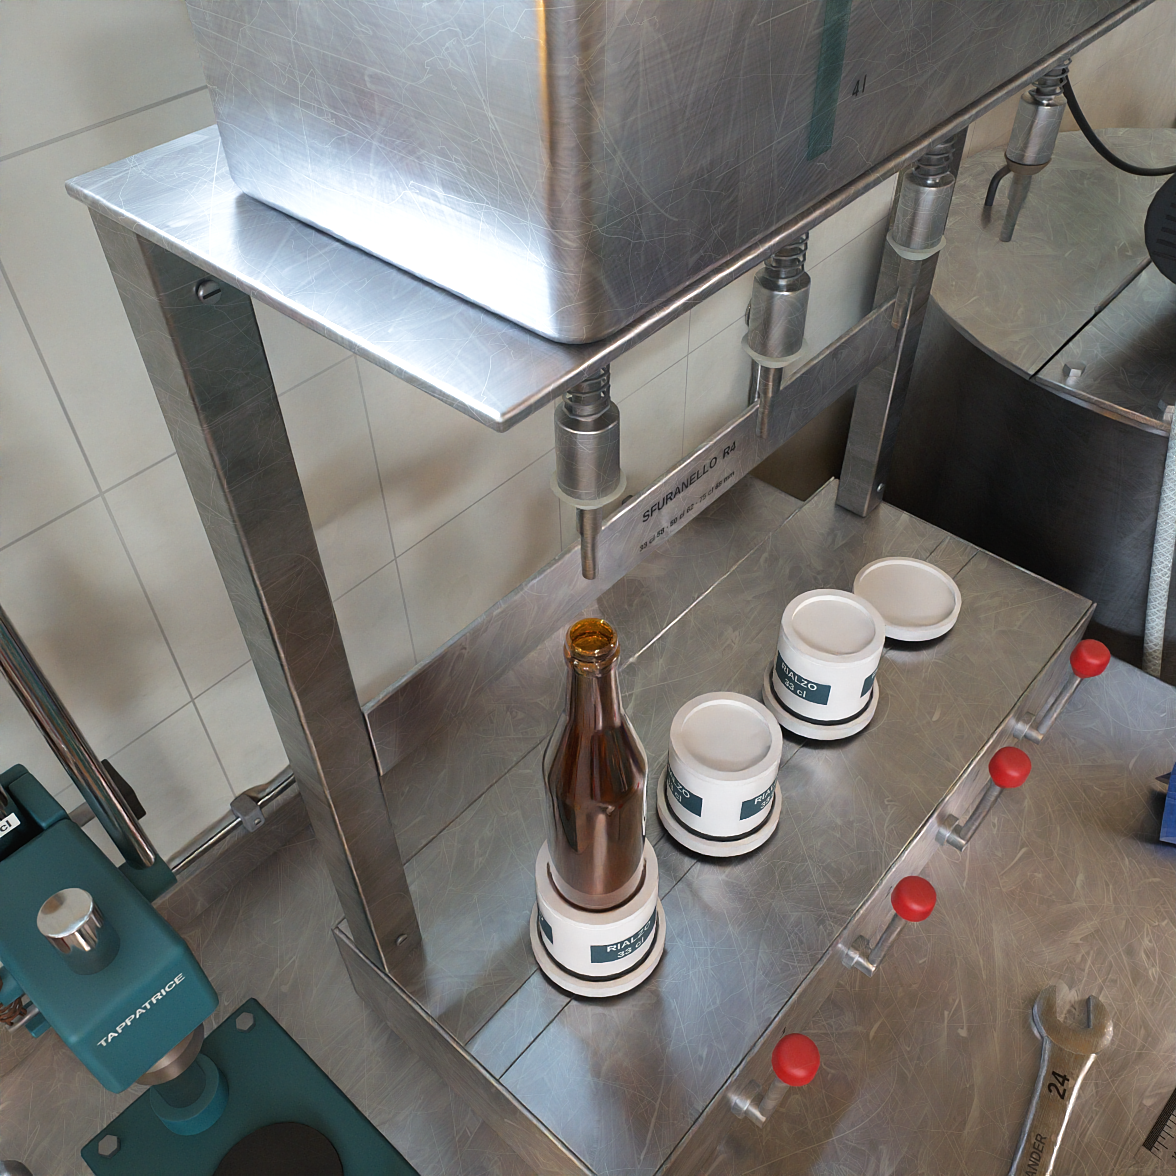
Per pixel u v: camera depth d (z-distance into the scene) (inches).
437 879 31.10
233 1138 29.89
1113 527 42.01
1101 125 69.78
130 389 25.13
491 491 37.83
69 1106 31.05
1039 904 34.88
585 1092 26.85
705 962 29.18
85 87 21.24
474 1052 27.60
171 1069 20.79
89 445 25.01
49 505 24.95
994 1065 31.34
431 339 11.41
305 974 33.71
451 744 39.86
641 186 10.37
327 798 23.10
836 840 31.74
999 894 35.16
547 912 26.85
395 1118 30.64
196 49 22.56
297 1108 30.41
